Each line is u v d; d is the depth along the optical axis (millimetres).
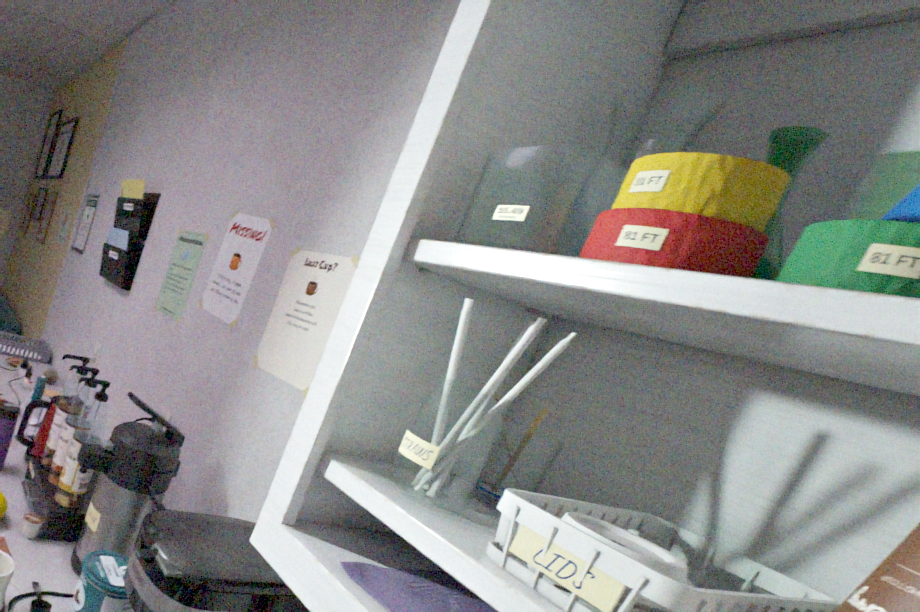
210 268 1606
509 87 605
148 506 1227
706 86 623
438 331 670
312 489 680
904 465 447
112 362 2164
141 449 1192
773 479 510
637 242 419
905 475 445
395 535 735
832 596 465
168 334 1763
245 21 1756
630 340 635
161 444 1221
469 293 668
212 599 793
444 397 566
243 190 1532
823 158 527
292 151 1356
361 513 716
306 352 1146
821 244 339
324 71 1308
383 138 1081
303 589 603
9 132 4990
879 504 453
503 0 555
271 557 660
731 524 528
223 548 866
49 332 3207
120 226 2330
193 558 813
